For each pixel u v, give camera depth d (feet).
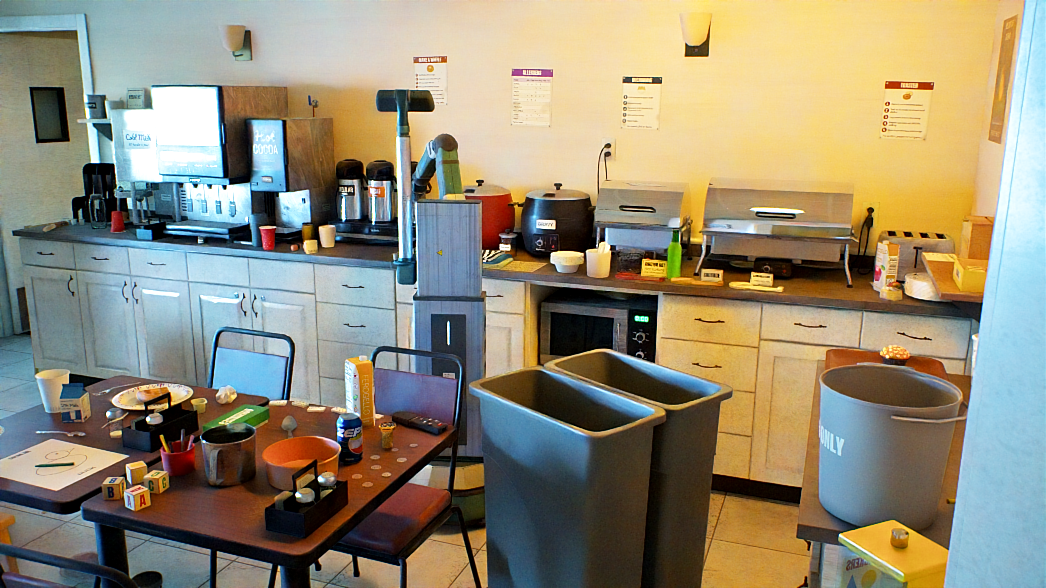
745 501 11.800
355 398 7.709
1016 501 2.347
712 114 12.918
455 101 14.338
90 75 16.884
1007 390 2.342
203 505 6.349
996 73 10.954
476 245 10.407
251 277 13.891
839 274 12.138
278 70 15.413
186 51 16.025
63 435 7.623
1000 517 2.396
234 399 8.553
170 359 14.888
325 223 15.107
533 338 12.604
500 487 7.722
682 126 13.113
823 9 12.080
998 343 2.354
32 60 19.254
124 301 14.975
